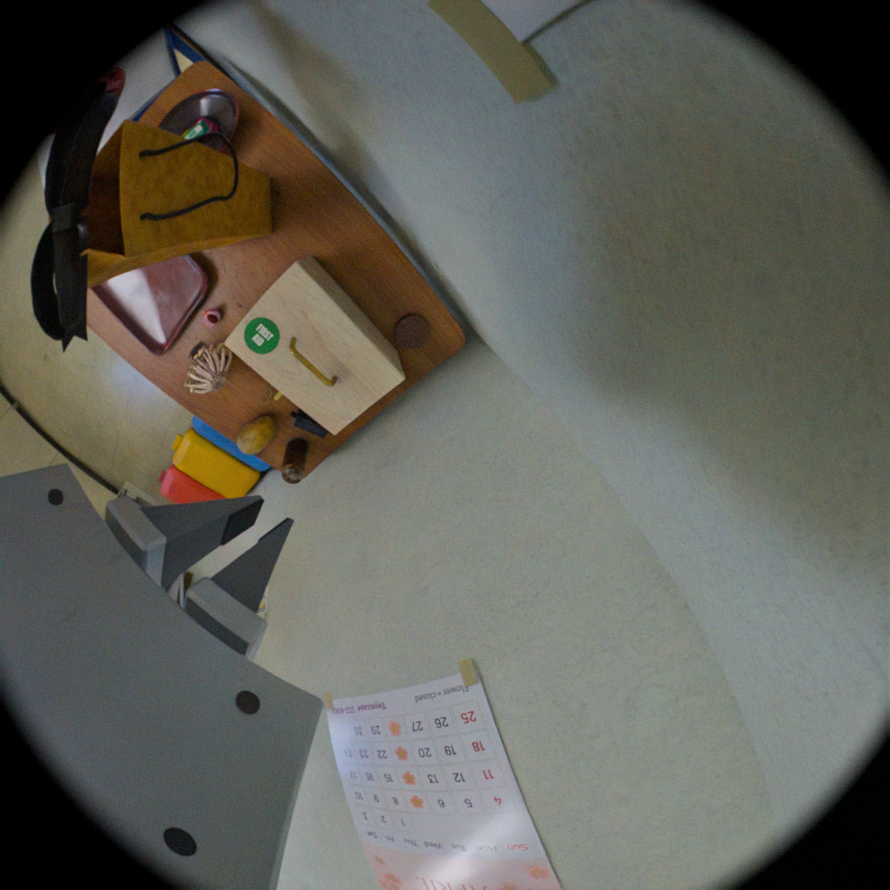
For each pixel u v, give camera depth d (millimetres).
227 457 860
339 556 502
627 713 167
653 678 175
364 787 218
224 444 818
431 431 538
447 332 544
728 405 56
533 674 240
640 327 77
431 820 160
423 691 283
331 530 558
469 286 300
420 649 322
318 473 722
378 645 356
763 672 66
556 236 82
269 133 197
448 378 601
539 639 259
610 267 69
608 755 149
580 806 121
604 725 171
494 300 245
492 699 243
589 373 154
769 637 61
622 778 124
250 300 384
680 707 142
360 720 292
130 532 50
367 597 415
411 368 577
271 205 289
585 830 96
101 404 773
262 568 91
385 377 447
